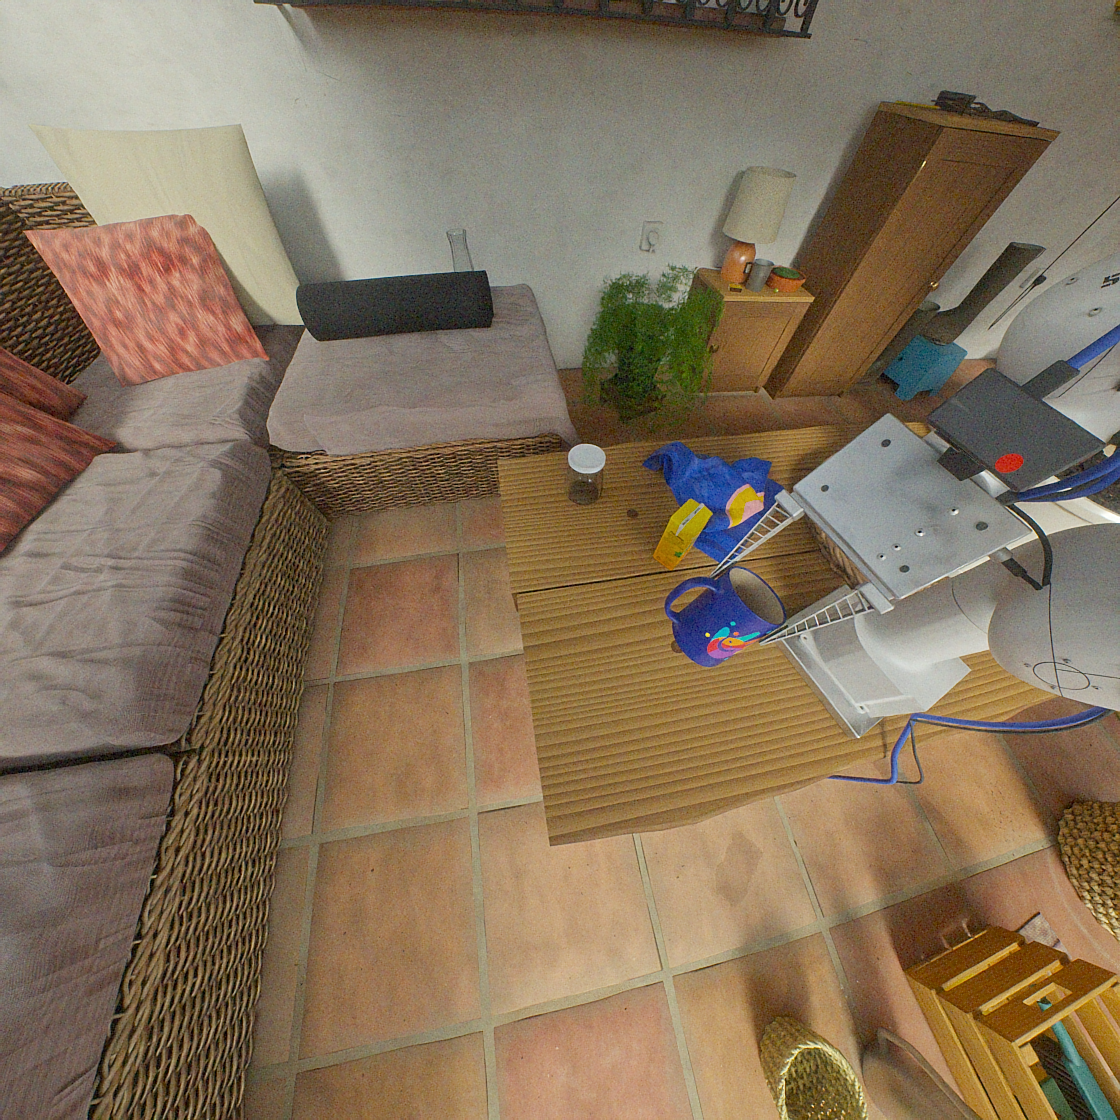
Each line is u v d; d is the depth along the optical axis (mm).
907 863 777
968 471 204
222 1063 530
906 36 911
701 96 971
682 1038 629
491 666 982
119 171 740
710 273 1350
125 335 821
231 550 725
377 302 932
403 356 982
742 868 768
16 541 630
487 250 1235
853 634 389
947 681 359
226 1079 525
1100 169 1255
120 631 548
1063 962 592
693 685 442
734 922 719
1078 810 808
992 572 274
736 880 757
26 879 390
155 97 795
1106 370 154
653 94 955
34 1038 345
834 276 1242
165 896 502
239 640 719
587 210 1180
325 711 902
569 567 521
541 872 755
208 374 923
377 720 897
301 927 686
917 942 705
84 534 647
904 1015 648
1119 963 688
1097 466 169
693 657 375
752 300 1268
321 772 832
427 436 962
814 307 1351
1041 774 879
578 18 779
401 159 987
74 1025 372
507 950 686
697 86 952
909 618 340
